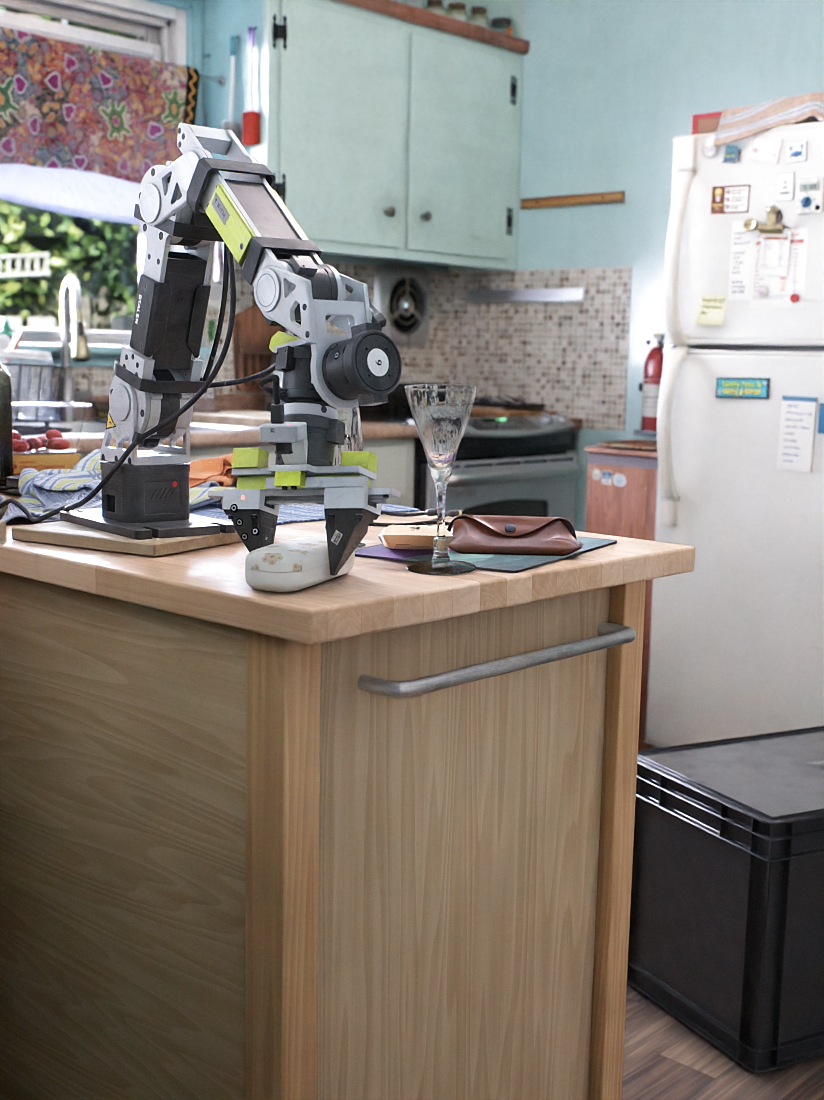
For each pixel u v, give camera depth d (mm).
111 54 3745
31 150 3586
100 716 1467
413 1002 1468
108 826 1477
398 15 4231
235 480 2055
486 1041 1575
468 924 1523
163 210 1447
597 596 1635
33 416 3715
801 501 3247
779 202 3214
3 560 1527
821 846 2146
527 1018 1630
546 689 1581
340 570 1344
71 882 1539
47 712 1540
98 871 1499
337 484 1290
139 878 1445
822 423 3159
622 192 4484
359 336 1254
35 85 3574
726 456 3373
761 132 3230
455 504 4200
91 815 1498
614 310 4559
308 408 1310
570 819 1648
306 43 3984
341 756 1340
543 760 1593
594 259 4602
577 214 4632
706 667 3470
